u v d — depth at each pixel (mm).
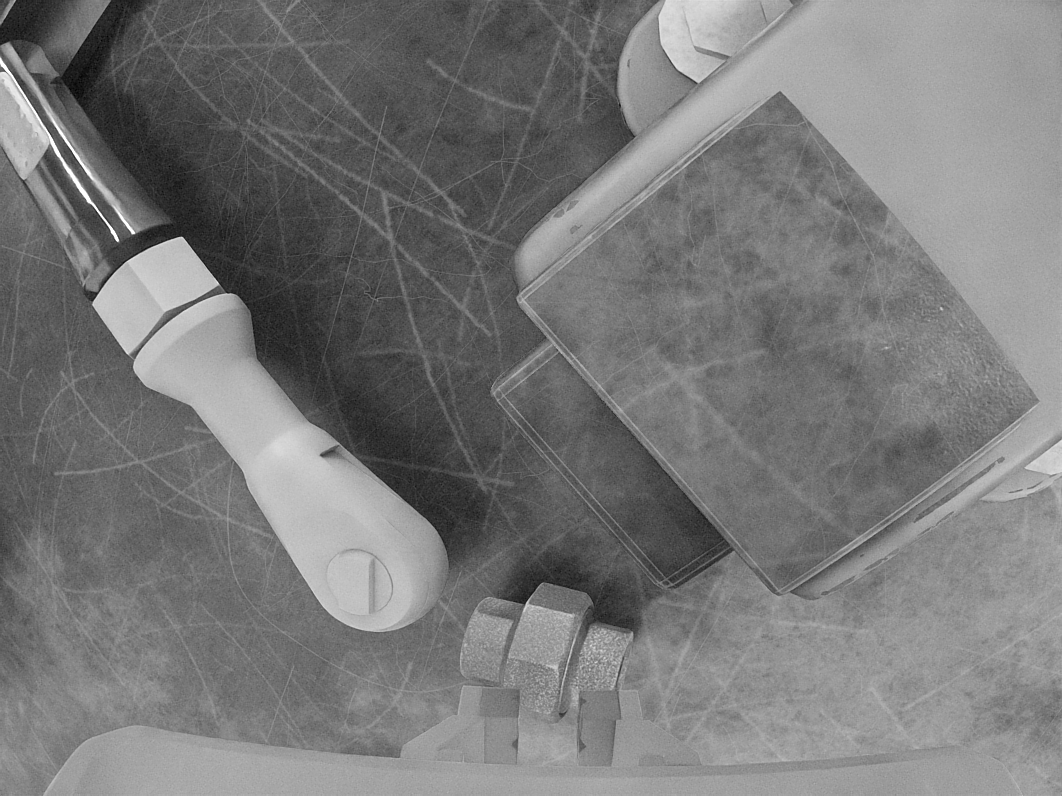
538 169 252
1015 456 137
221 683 319
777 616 255
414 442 277
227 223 283
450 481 276
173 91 281
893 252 136
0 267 317
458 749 197
